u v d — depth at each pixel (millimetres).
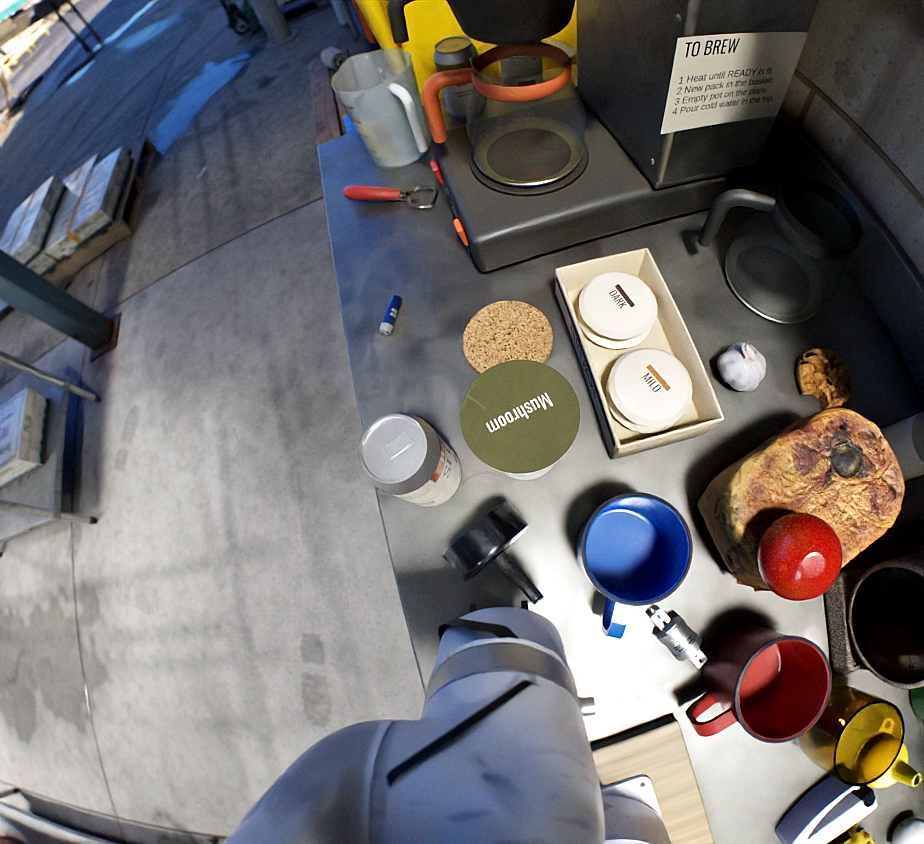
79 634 1420
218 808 1099
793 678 283
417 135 508
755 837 256
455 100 567
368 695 1166
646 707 327
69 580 1515
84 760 1225
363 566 1299
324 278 1699
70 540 1580
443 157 489
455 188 467
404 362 484
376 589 1268
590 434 418
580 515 396
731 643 302
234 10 2842
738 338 416
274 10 2459
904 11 185
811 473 277
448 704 158
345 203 591
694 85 290
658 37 278
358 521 1348
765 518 278
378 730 143
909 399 350
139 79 3445
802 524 230
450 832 100
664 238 471
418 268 523
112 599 1439
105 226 2065
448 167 480
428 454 321
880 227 338
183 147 2432
